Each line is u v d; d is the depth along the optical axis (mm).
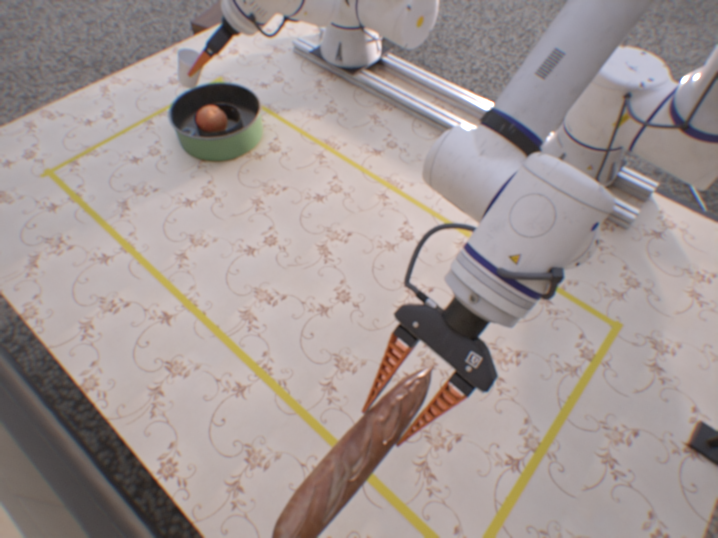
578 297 1027
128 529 1254
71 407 1749
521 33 3405
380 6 1204
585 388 905
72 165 1236
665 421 871
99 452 1658
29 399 1525
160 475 799
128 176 1217
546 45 561
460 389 512
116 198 1171
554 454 832
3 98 2828
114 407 865
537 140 586
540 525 767
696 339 973
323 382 901
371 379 907
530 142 579
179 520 1540
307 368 917
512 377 915
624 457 832
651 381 917
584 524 769
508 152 584
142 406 867
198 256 1071
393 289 1030
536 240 439
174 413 861
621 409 883
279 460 817
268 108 1397
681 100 861
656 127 885
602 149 1074
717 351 958
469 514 774
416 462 819
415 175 1242
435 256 1085
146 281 1028
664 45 3344
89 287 1016
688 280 1060
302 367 918
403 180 1230
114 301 997
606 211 437
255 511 770
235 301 1003
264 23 998
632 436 854
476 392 896
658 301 1026
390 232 1125
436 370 920
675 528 769
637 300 1026
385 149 1301
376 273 1054
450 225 529
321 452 826
